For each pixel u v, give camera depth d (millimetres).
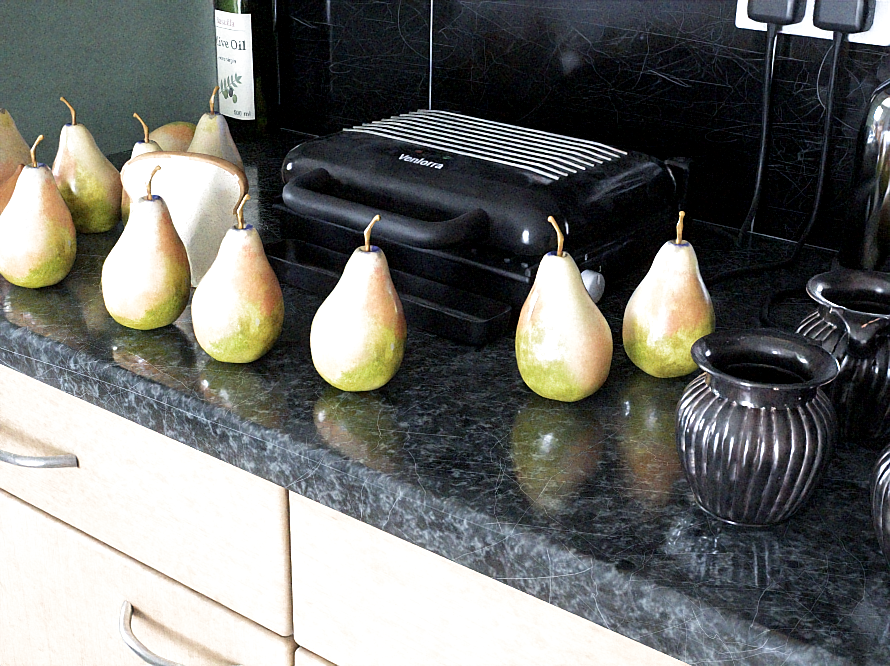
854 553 702
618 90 1265
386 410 854
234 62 1470
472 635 789
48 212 1018
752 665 640
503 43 1331
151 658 962
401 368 918
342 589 853
